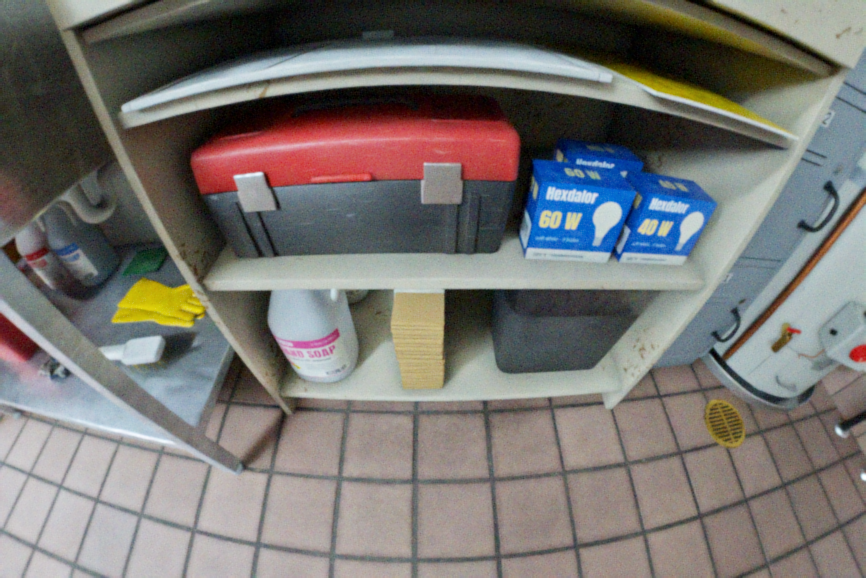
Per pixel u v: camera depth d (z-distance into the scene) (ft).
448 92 2.070
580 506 1.900
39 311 0.693
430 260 1.419
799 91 0.726
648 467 2.047
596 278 1.368
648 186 1.206
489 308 2.680
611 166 1.417
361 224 1.305
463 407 2.435
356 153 1.073
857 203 1.152
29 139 0.640
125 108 0.680
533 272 1.382
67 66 0.705
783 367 2.005
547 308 1.657
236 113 1.452
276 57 1.005
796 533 1.493
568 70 0.714
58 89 0.699
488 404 2.452
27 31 0.520
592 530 1.780
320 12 1.609
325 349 1.895
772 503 1.694
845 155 1.028
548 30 1.726
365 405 2.423
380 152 1.075
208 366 1.848
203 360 1.876
